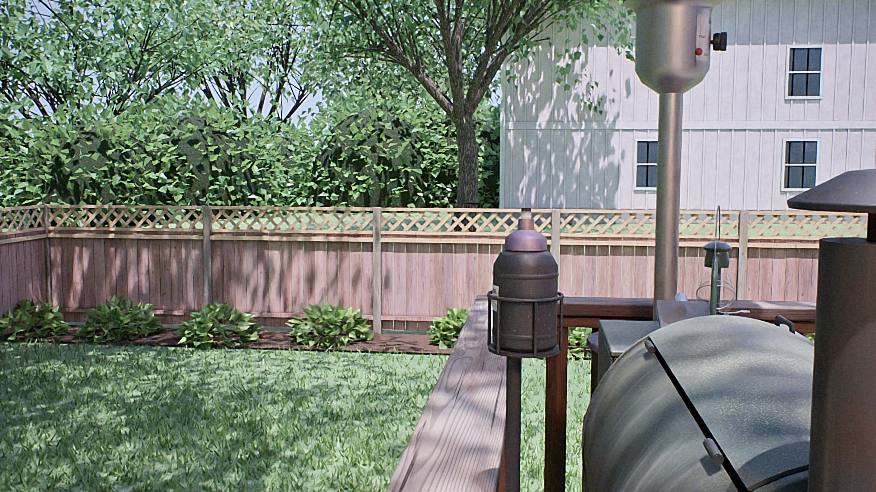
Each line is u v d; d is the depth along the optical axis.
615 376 1.441
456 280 10.037
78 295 10.616
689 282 9.720
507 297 0.971
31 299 10.299
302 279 10.255
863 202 0.614
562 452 2.601
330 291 10.231
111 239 10.497
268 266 10.291
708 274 9.686
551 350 0.987
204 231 10.307
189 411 7.006
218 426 6.538
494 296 0.978
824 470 0.672
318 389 7.708
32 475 5.394
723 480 0.834
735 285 9.664
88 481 5.454
